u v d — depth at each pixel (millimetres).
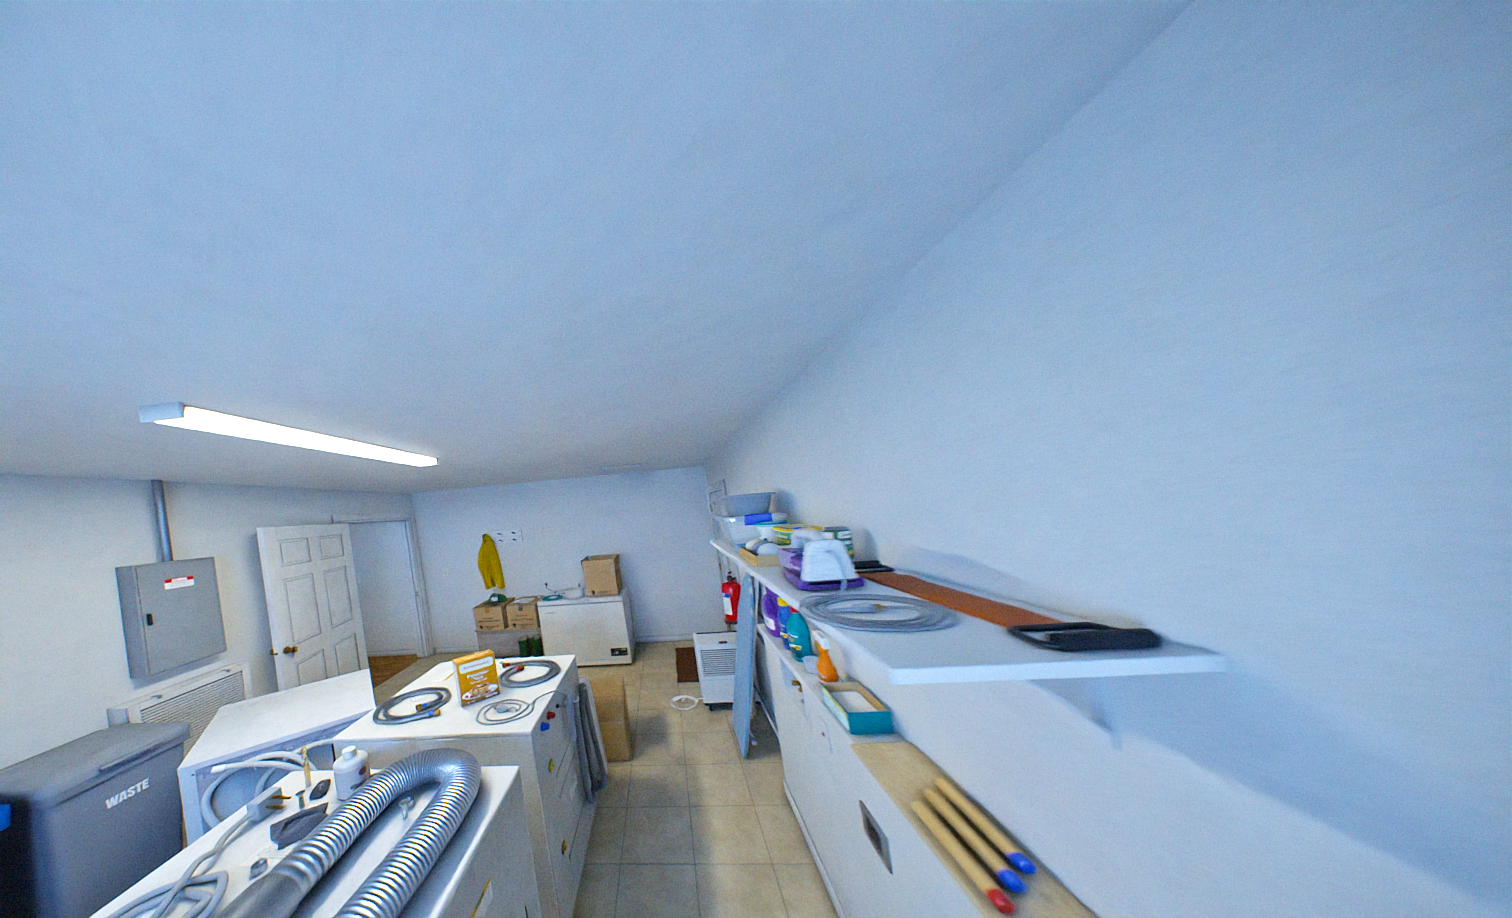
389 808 1001
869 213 552
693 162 445
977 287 578
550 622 3704
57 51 299
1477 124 231
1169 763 431
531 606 3897
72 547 1872
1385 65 255
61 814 1434
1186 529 387
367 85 340
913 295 710
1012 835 671
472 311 720
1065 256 456
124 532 2060
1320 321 294
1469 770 263
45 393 918
